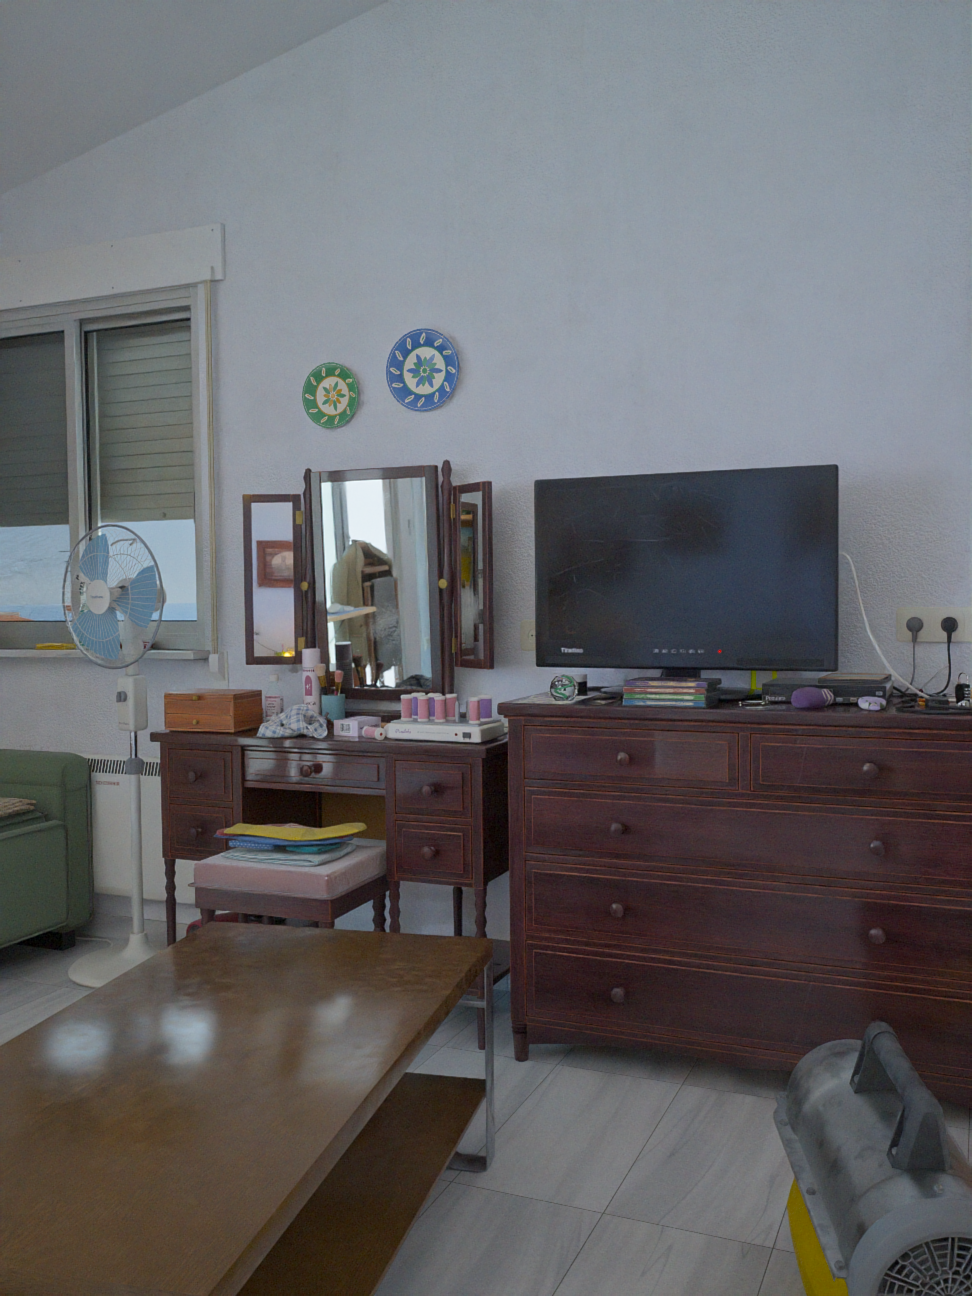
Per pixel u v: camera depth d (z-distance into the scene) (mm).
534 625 3225
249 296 3558
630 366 3099
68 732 3909
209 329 3581
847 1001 2481
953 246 2778
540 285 3189
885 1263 1488
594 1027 2715
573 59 3126
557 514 2935
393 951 2215
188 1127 1488
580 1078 2699
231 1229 1247
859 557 2891
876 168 2838
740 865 2564
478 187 3248
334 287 3441
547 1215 2106
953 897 2397
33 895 3465
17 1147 1438
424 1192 1872
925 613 2826
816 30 2880
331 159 3427
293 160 3477
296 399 3508
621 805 2660
